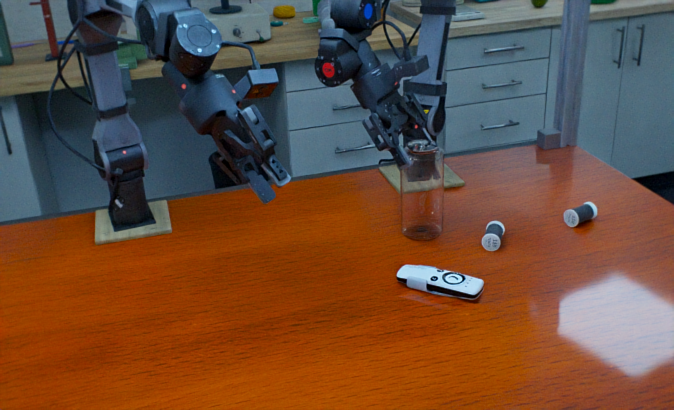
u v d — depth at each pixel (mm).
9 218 2650
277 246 1324
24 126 2620
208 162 3286
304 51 2630
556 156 1630
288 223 1403
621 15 2990
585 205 1343
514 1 3195
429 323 1092
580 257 1240
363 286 1191
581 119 3175
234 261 1284
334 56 1194
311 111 2809
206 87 976
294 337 1077
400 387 967
